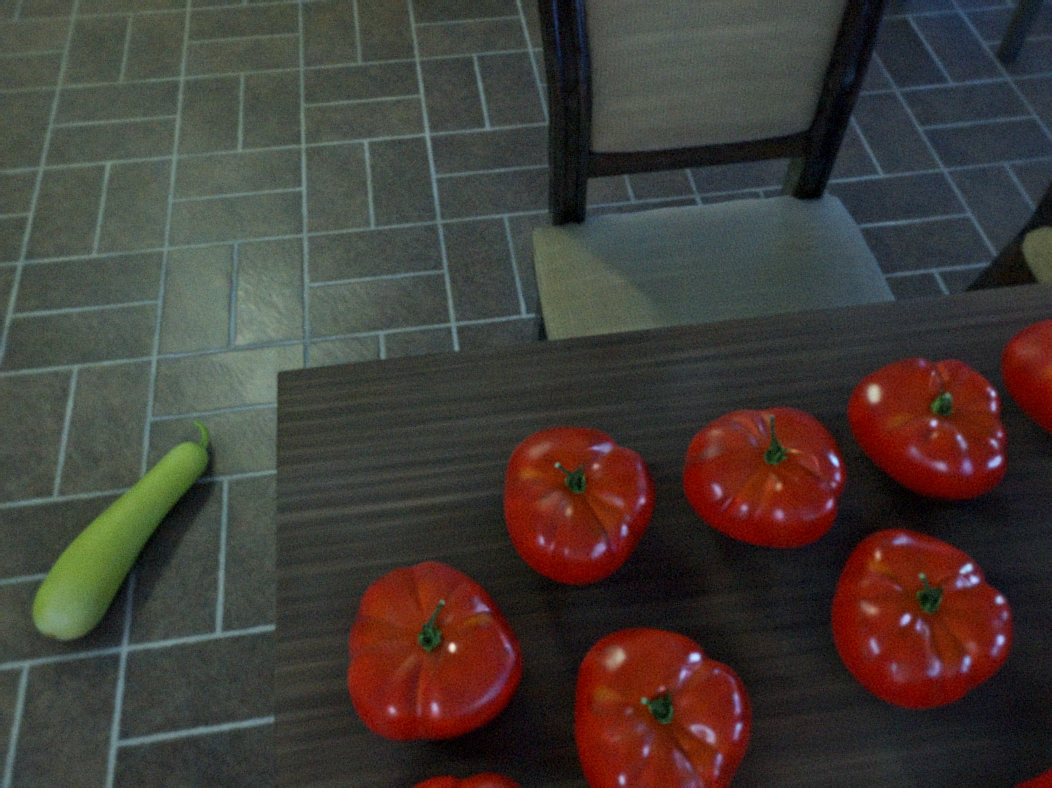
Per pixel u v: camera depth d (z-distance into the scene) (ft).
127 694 4.217
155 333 5.419
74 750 4.078
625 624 1.848
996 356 2.246
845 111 3.578
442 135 6.457
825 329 2.291
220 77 6.798
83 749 4.080
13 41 7.008
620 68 3.337
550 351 2.243
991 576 1.917
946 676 1.630
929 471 1.869
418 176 6.215
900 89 6.788
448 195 6.112
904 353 2.249
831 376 2.207
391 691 1.566
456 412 2.138
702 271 3.634
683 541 1.954
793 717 1.747
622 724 1.536
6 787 3.991
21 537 4.661
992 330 2.293
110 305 5.538
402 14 7.276
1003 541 1.963
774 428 1.813
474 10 7.317
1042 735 1.735
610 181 6.204
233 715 4.166
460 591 1.672
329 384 2.180
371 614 1.676
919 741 1.726
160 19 7.197
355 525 1.969
